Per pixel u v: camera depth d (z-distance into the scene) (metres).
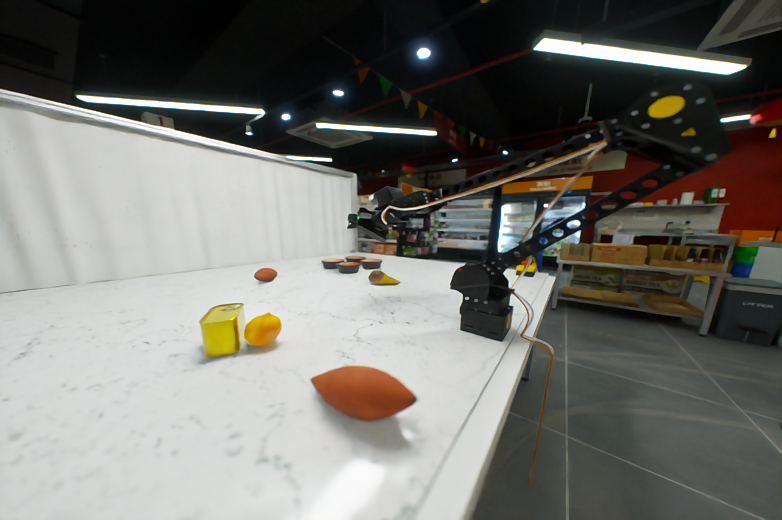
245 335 0.411
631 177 3.967
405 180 6.463
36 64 1.853
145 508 0.186
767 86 2.877
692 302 2.500
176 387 0.322
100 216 0.857
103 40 2.261
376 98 3.252
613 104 3.342
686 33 2.104
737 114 2.758
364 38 2.201
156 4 1.880
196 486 0.201
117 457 0.225
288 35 1.824
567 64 2.525
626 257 1.951
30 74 2.021
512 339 0.480
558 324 1.905
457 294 0.765
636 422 0.959
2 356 0.390
